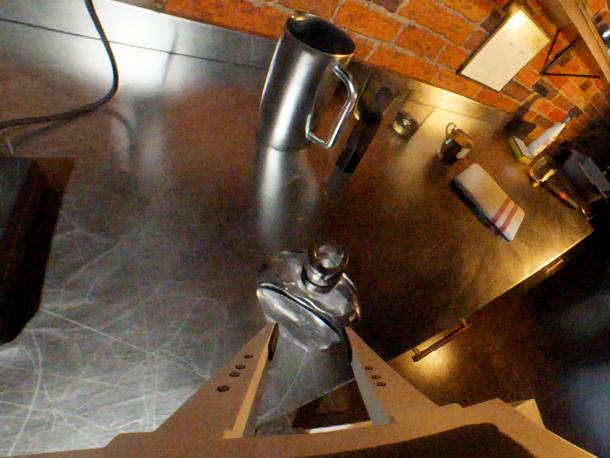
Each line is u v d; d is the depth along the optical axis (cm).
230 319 16.8
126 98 13.7
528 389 143.4
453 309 41.6
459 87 81.5
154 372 8.9
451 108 85.3
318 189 35.0
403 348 31.0
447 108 84.1
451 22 57.8
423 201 52.2
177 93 19.9
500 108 105.6
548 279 240.7
